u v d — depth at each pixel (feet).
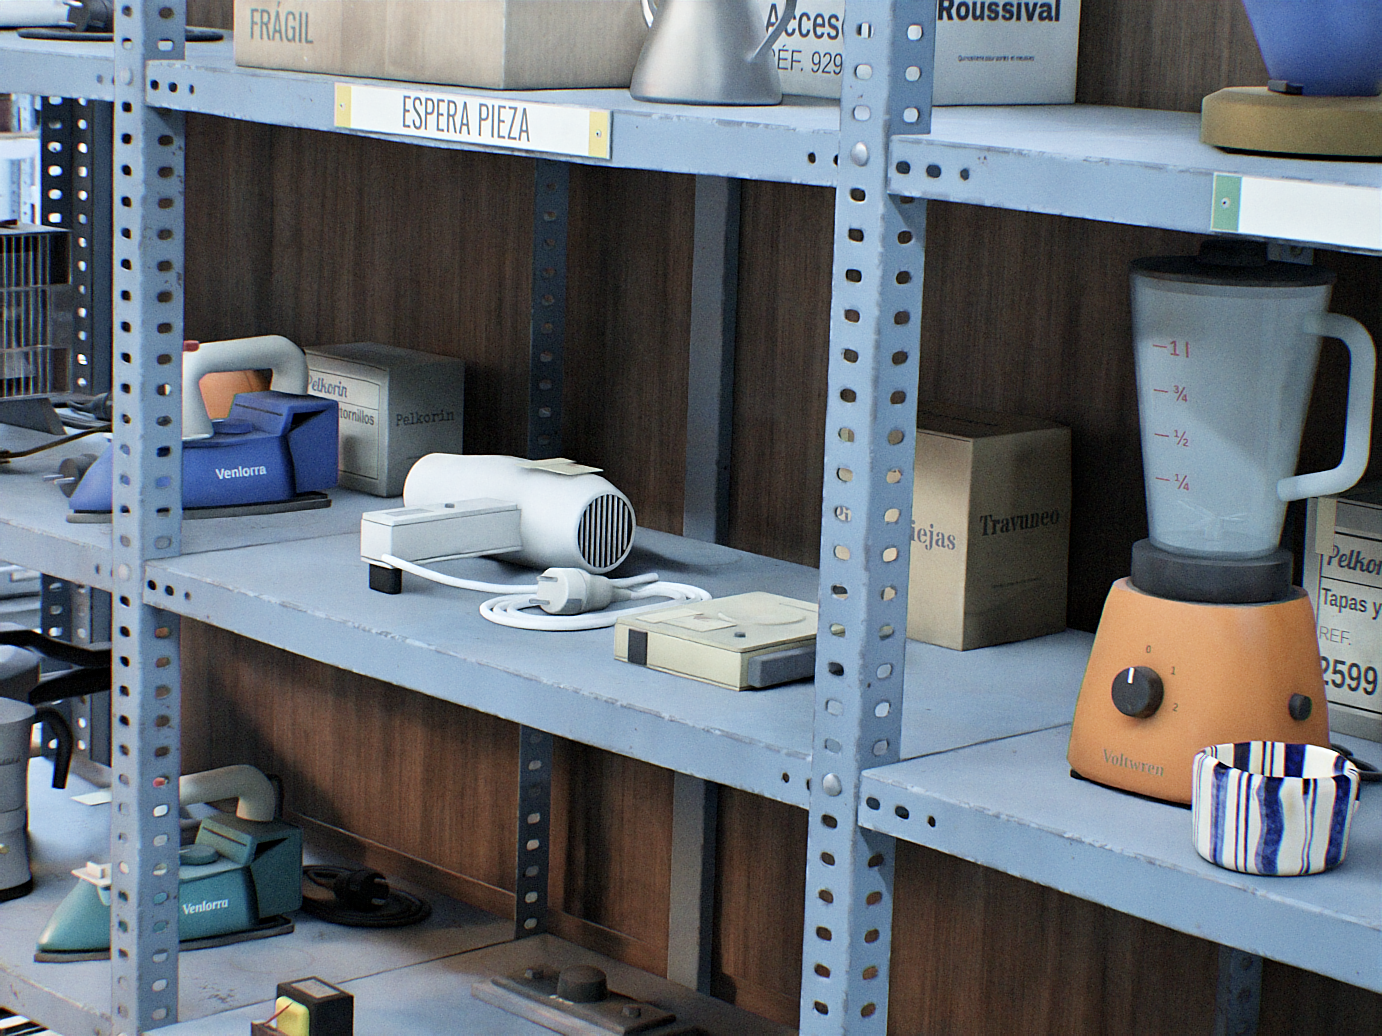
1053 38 7.823
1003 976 8.639
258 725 11.025
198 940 9.526
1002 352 8.420
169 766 8.737
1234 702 6.456
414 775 10.421
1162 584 6.544
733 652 7.353
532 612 8.119
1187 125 7.177
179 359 8.550
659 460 9.422
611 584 8.321
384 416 9.568
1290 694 6.540
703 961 9.449
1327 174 5.877
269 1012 9.007
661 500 9.433
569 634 7.888
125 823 8.745
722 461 9.178
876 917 6.821
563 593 8.035
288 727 10.899
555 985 9.103
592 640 7.832
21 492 9.481
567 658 7.634
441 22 7.695
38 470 9.852
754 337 9.084
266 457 9.263
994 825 6.450
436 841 10.372
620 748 7.249
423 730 10.363
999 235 8.388
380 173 10.236
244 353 9.303
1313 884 6.036
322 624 8.018
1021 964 8.588
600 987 8.984
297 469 9.382
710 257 9.098
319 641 8.033
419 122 7.522
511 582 8.468
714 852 9.408
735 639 7.425
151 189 8.406
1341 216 5.686
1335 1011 7.856
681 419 9.336
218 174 10.872
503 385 9.901
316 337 10.566
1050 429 7.948
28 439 10.398
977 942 8.695
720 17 7.291
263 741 11.013
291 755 10.902
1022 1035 8.611
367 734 10.581
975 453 7.767
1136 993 8.308
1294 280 6.359
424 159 10.069
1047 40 7.811
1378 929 5.800
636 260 9.407
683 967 9.482
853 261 6.565
